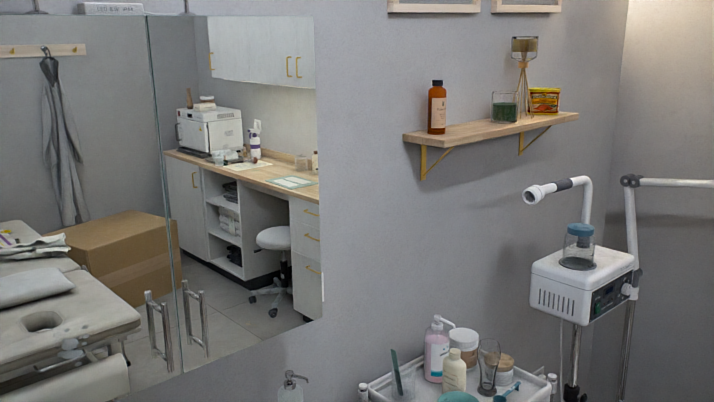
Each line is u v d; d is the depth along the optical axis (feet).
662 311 8.366
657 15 7.684
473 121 6.197
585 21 7.306
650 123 7.996
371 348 5.897
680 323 8.218
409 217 5.887
